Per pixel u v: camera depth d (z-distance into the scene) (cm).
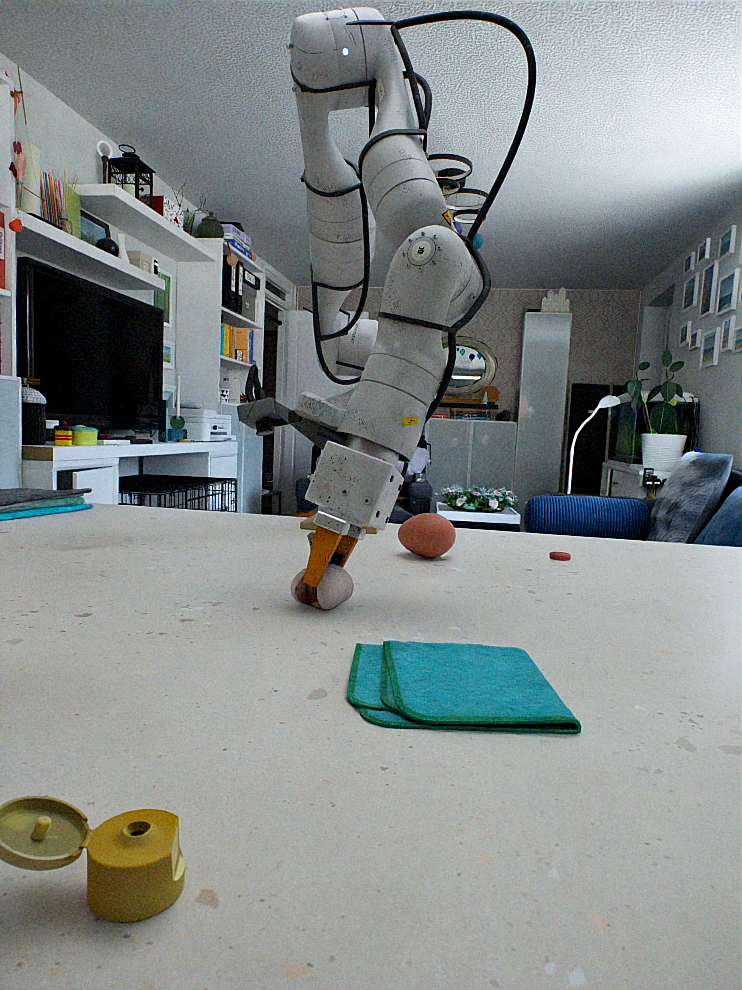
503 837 27.1
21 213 225.7
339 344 102.4
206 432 358.5
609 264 500.5
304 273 578.7
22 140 259.8
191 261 389.6
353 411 58.3
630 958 21.1
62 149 283.8
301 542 93.0
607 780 32.0
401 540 86.4
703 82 242.8
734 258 362.2
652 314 566.5
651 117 270.9
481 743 35.2
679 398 397.5
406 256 57.7
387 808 28.7
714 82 242.5
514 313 600.5
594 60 232.1
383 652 47.0
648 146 297.6
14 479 224.8
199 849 25.4
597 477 590.8
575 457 593.8
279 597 62.9
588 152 306.8
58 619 52.9
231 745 33.7
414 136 64.9
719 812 29.7
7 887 22.9
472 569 80.2
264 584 67.7
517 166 326.7
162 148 325.7
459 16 63.7
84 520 103.2
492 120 280.1
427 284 56.8
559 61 233.8
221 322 406.9
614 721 38.8
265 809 28.2
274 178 358.3
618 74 240.3
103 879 21.4
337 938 21.3
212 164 342.9
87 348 278.5
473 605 63.4
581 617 61.0
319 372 615.9
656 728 38.1
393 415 57.2
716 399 375.8
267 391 804.5
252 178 359.8
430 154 317.5
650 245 447.2
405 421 57.6
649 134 285.9
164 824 23.6
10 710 36.4
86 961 19.9
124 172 306.8
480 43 225.3
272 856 25.2
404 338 57.8
